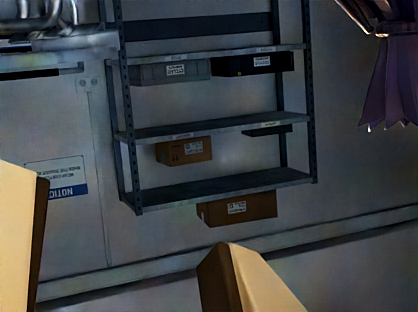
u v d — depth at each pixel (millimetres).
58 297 3573
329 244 4100
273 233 4036
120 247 3670
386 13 231
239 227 3951
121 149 3584
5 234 60
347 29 4034
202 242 3868
